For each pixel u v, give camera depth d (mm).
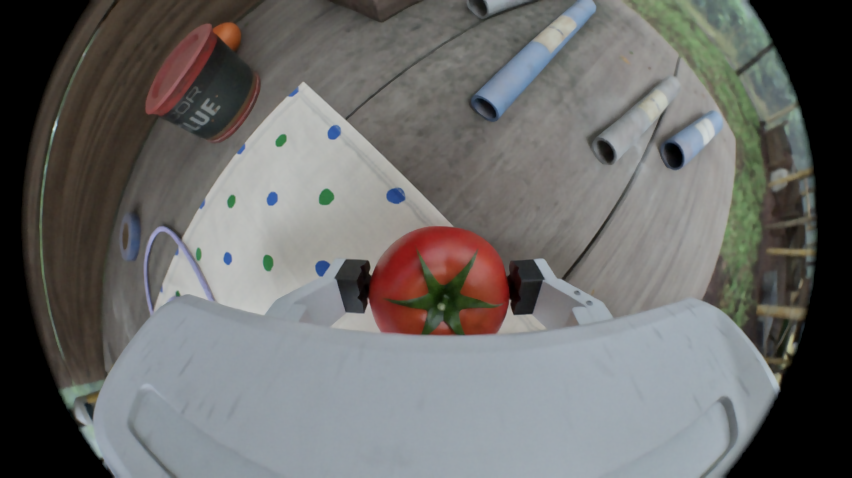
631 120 108
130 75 94
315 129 142
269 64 158
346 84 146
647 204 120
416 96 141
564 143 130
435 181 133
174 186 156
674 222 116
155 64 119
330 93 147
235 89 128
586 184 126
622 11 140
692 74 124
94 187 110
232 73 119
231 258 138
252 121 151
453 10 149
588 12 123
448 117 137
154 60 114
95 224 128
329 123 141
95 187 112
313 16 162
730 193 107
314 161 139
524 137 132
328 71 150
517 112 134
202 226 144
